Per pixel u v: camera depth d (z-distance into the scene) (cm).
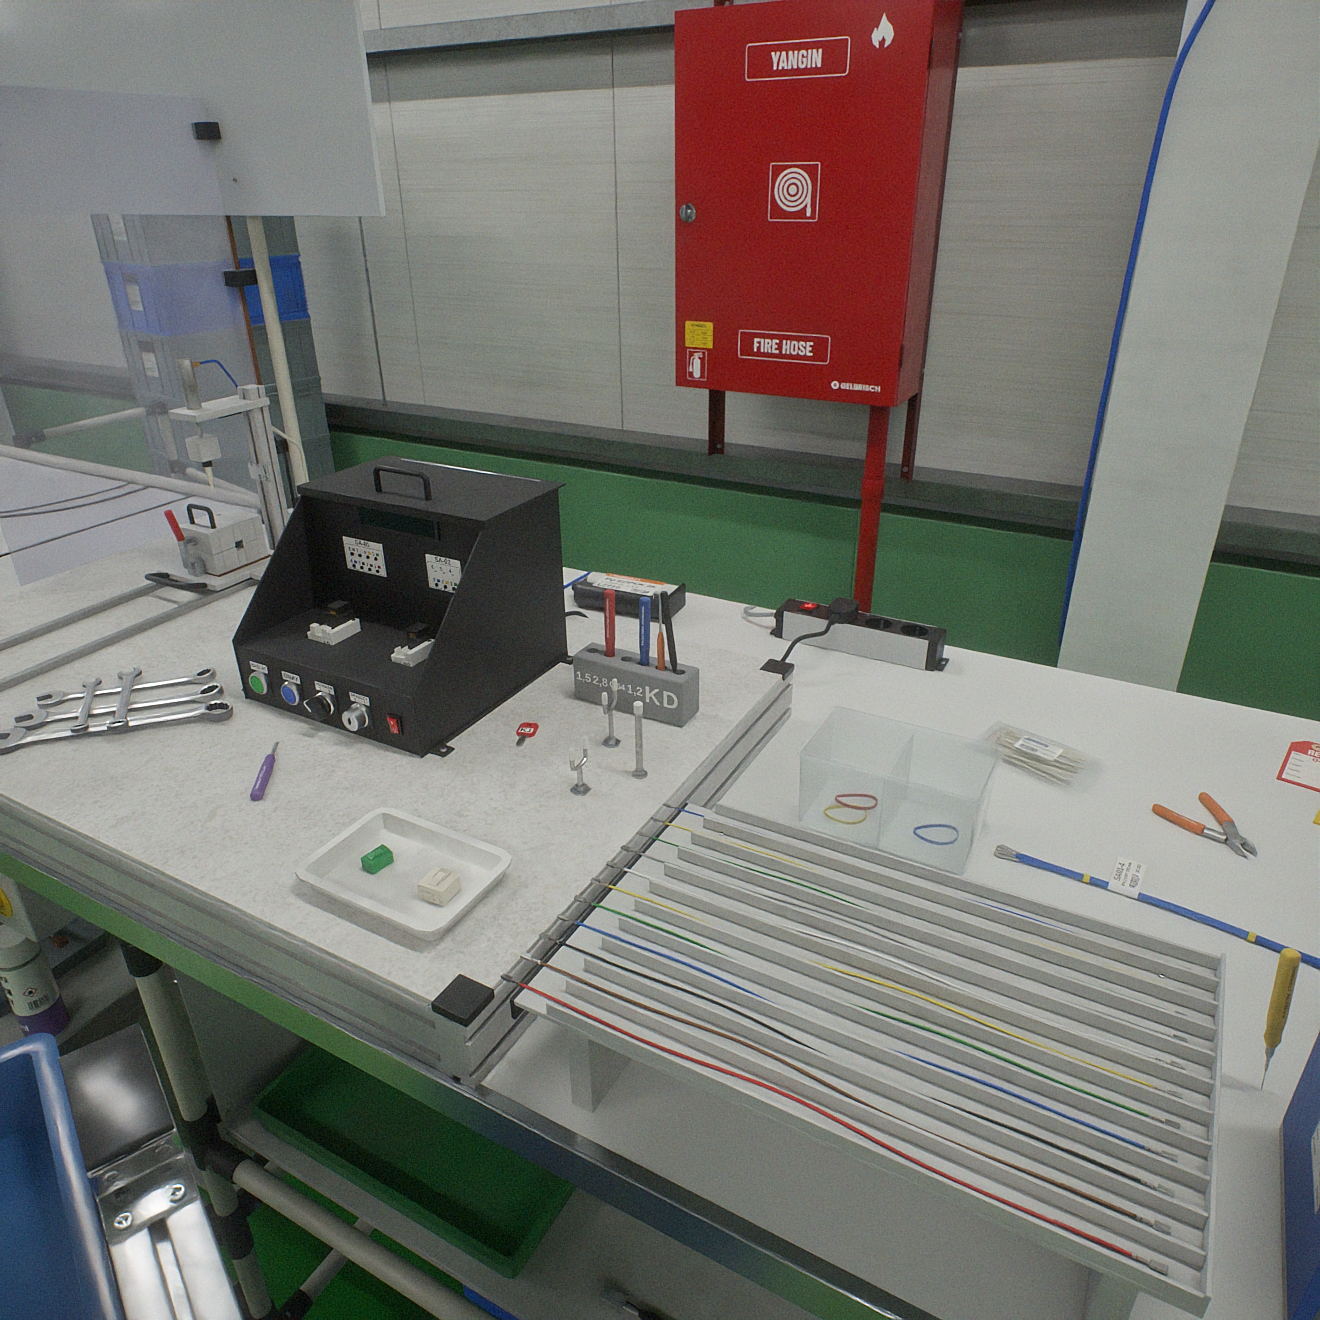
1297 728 125.8
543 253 355.3
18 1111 66.1
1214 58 200.7
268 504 160.0
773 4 243.8
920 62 233.1
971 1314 62.0
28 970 145.9
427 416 393.3
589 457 381.5
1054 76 258.0
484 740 110.6
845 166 250.8
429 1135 115.8
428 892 85.2
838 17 237.9
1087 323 277.5
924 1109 63.7
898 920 78.4
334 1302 154.6
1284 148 200.9
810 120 250.5
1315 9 190.2
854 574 332.1
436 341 395.8
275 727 113.8
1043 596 303.1
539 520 117.5
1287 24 193.1
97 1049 51.5
